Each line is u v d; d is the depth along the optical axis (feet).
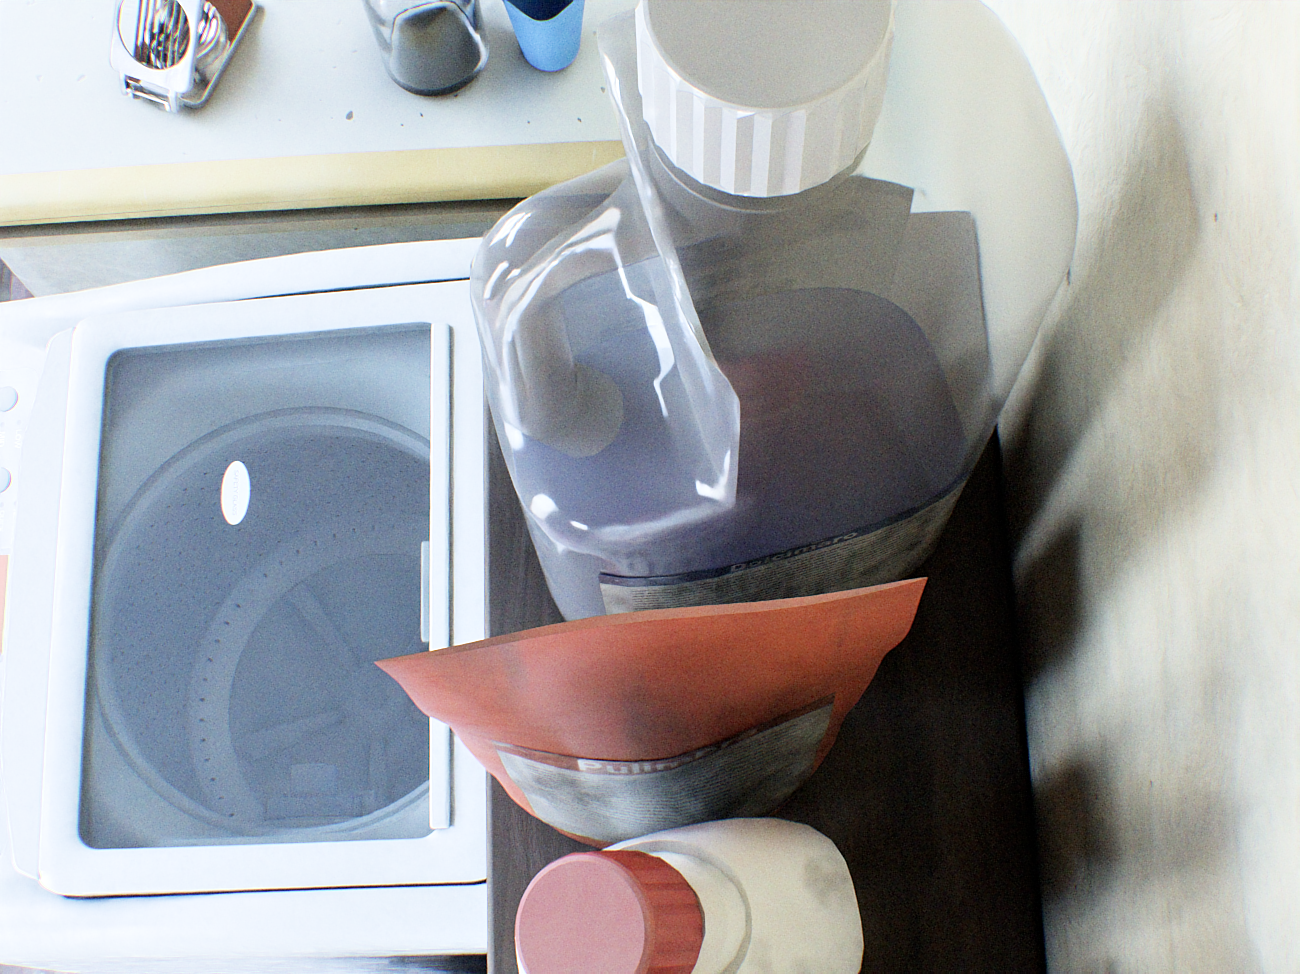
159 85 4.807
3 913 4.188
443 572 4.184
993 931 2.023
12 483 4.536
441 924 3.955
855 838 2.061
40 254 5.132
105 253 5.147
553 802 1.804
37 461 4.425
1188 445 1.380
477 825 4.006
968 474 1.779
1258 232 1.187
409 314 4.420
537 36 4.684
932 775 2.081
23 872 4.103
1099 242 1.643
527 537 2.185
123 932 4.090
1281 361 1.153
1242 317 1.231
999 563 2.158
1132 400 1.549
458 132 4.862
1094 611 1.727
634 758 1.540
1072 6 1.698
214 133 4.884
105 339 4.508
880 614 1.317
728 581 1.799
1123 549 1.602
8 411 4.607
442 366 4.346
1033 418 1.991
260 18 4.996
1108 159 1.592
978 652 2.125
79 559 4.329
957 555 2.163
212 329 4.477
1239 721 1.273
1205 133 1.295
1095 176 1.645
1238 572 1.265
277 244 5.143
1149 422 1.495
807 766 1.869
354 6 4.998
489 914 2.047
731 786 1.717
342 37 4.967
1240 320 1.236
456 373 4.354
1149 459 1.500
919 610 2.143
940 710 2.105
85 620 4.288
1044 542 1.958
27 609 4.305
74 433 4.437
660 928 1.106
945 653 2.126
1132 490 1.562
